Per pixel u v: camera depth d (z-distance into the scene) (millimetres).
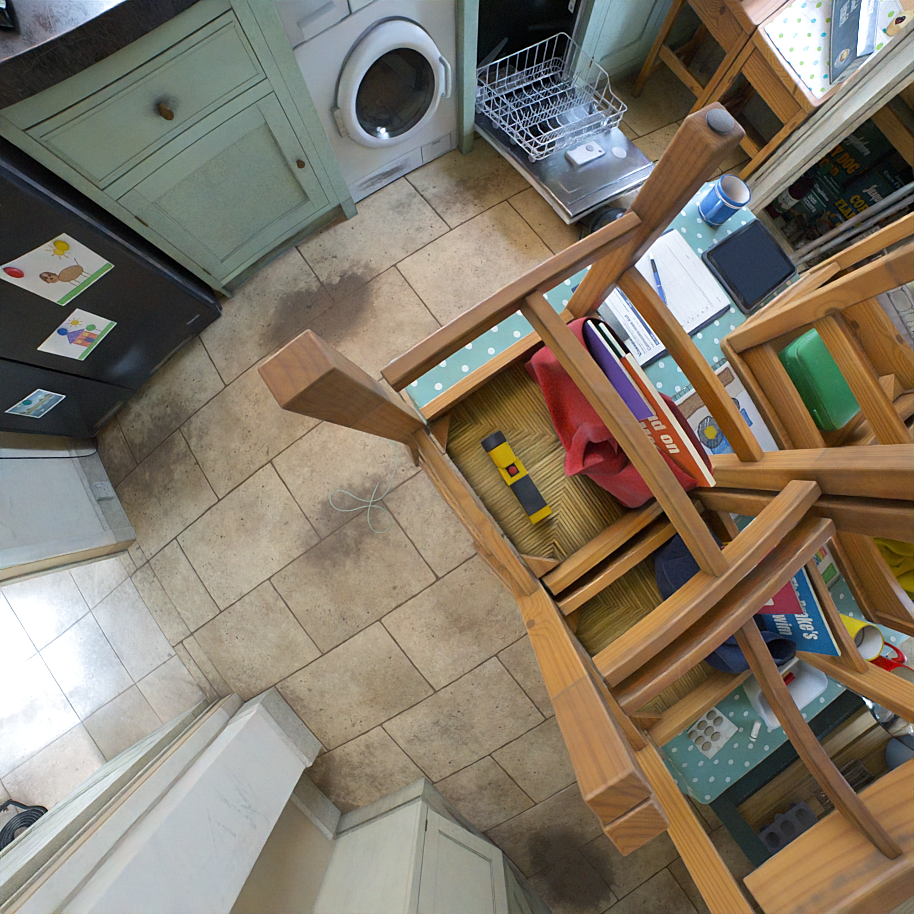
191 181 864
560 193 1288
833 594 652
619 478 521
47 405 1023
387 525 1416
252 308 1450
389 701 1388
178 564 1408
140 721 1377
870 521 279
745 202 588
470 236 1461
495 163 1476
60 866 699
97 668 1386
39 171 677
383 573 1409
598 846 1355
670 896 1343
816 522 329
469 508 576
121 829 768
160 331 1172
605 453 563
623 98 1498
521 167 1317
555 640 409
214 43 637
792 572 313
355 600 1405
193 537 1413
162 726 1340
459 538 1414
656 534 575
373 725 1383
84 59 568
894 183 1092
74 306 833
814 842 329
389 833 1145
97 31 557
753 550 315
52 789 1363
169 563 1408
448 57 989
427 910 870
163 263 1043
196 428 1431
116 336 1033
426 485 1421
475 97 1221
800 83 1016
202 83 676
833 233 817
